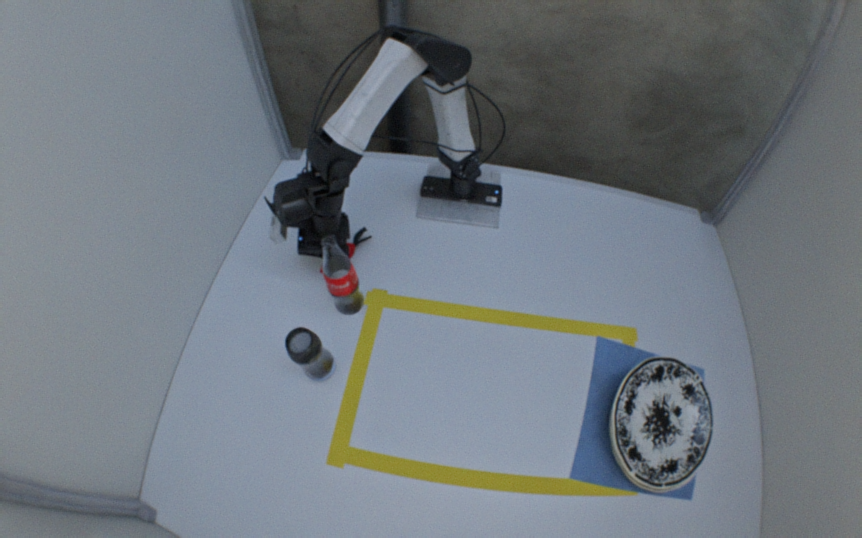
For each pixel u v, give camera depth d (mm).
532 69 990
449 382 613
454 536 472
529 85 1044
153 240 518
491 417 579
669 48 773
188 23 435
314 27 949
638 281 722
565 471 523
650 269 740
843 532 163
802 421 393
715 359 614
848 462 230
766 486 433
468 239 779
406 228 796
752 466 474
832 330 359
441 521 486
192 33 457
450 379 616
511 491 510
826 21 217
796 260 487
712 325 658
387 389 606
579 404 585
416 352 643
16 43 130
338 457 541
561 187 875
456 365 630
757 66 666
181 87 488
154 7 341
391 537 471
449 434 564
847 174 309
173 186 544
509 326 669
